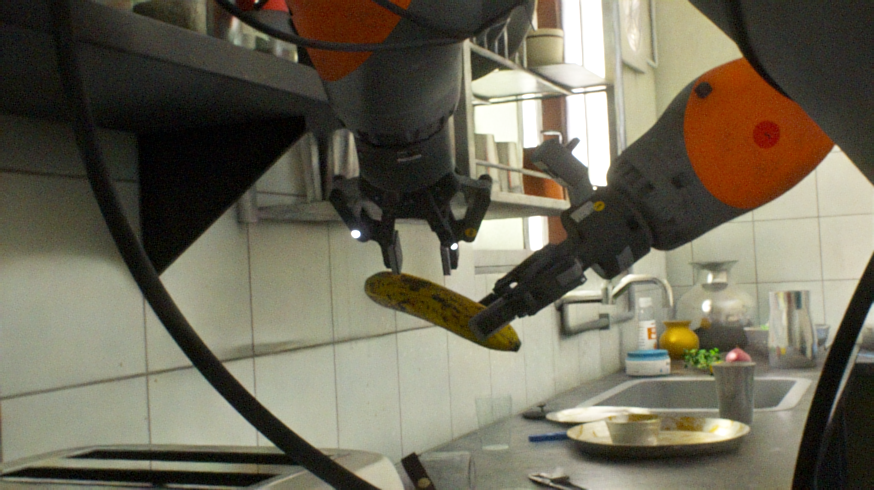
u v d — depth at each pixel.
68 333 1.022
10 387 0.953
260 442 1.311
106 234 1.079
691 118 0.935
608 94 1.808
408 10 0.688
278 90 0.916
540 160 0.942
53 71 0.785
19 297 0.968
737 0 0.211
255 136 1.074
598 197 0.948
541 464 1.593
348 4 0.682
